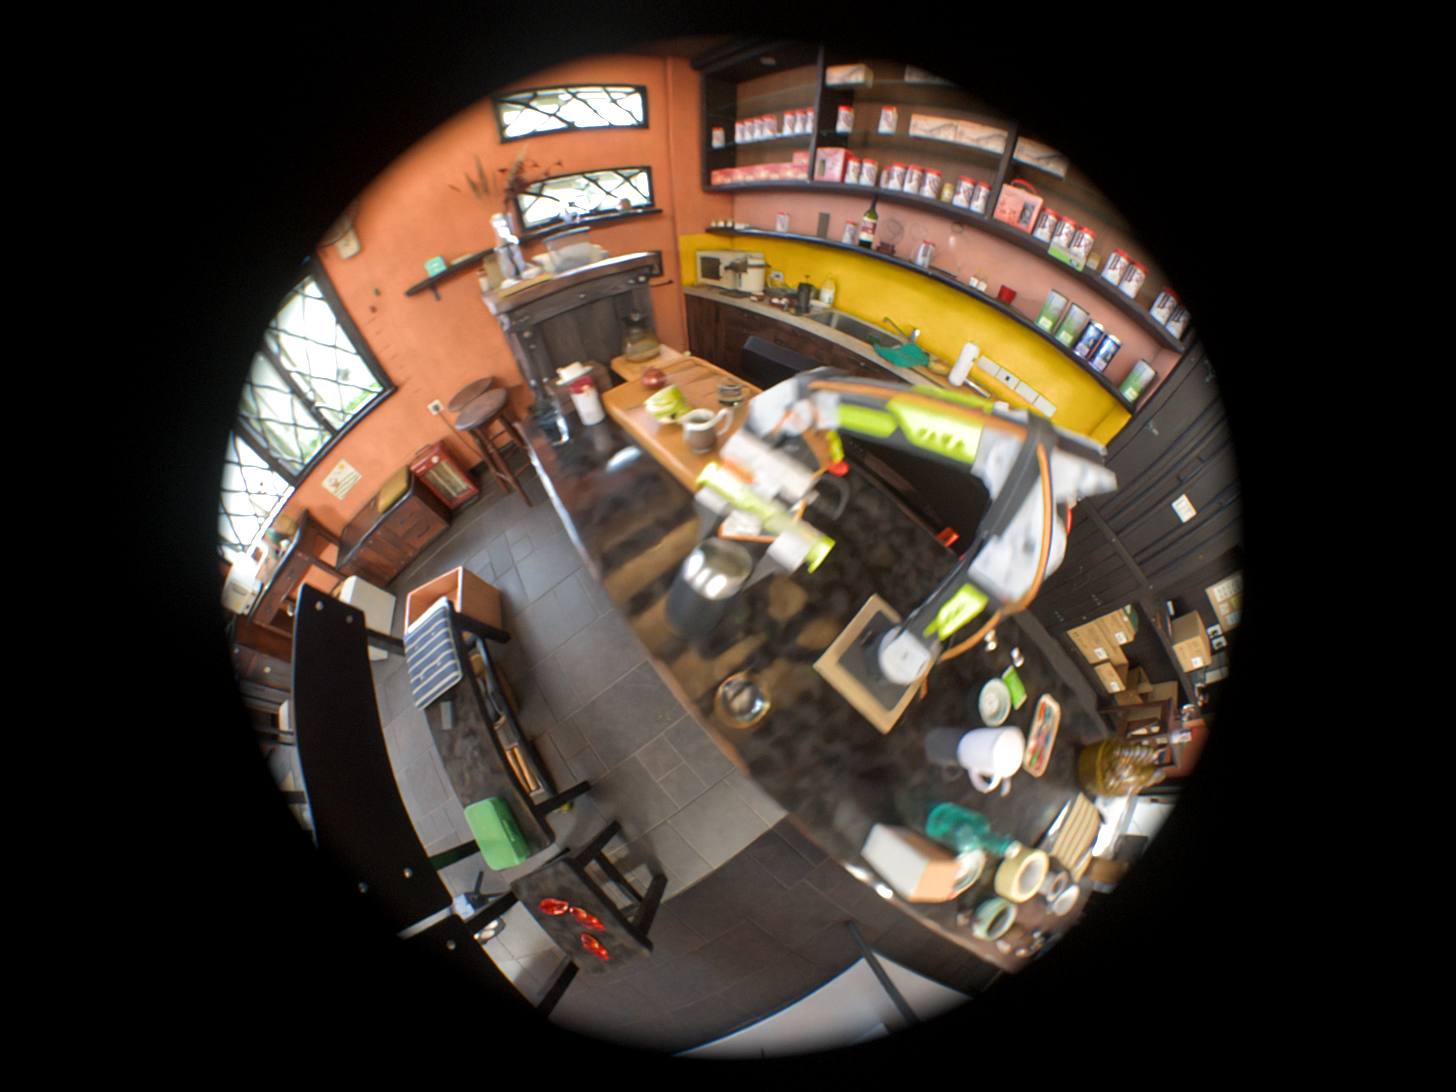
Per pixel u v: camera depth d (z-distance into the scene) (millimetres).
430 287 698
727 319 1712
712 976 407
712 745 1002
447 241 581
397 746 768
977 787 339
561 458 745
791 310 1399
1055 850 197
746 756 409
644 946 315
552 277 589
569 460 739
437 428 1279
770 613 536
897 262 876
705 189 1111
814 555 318
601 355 964
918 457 644
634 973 384
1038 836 237
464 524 1512
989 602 197
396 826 227
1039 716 385
